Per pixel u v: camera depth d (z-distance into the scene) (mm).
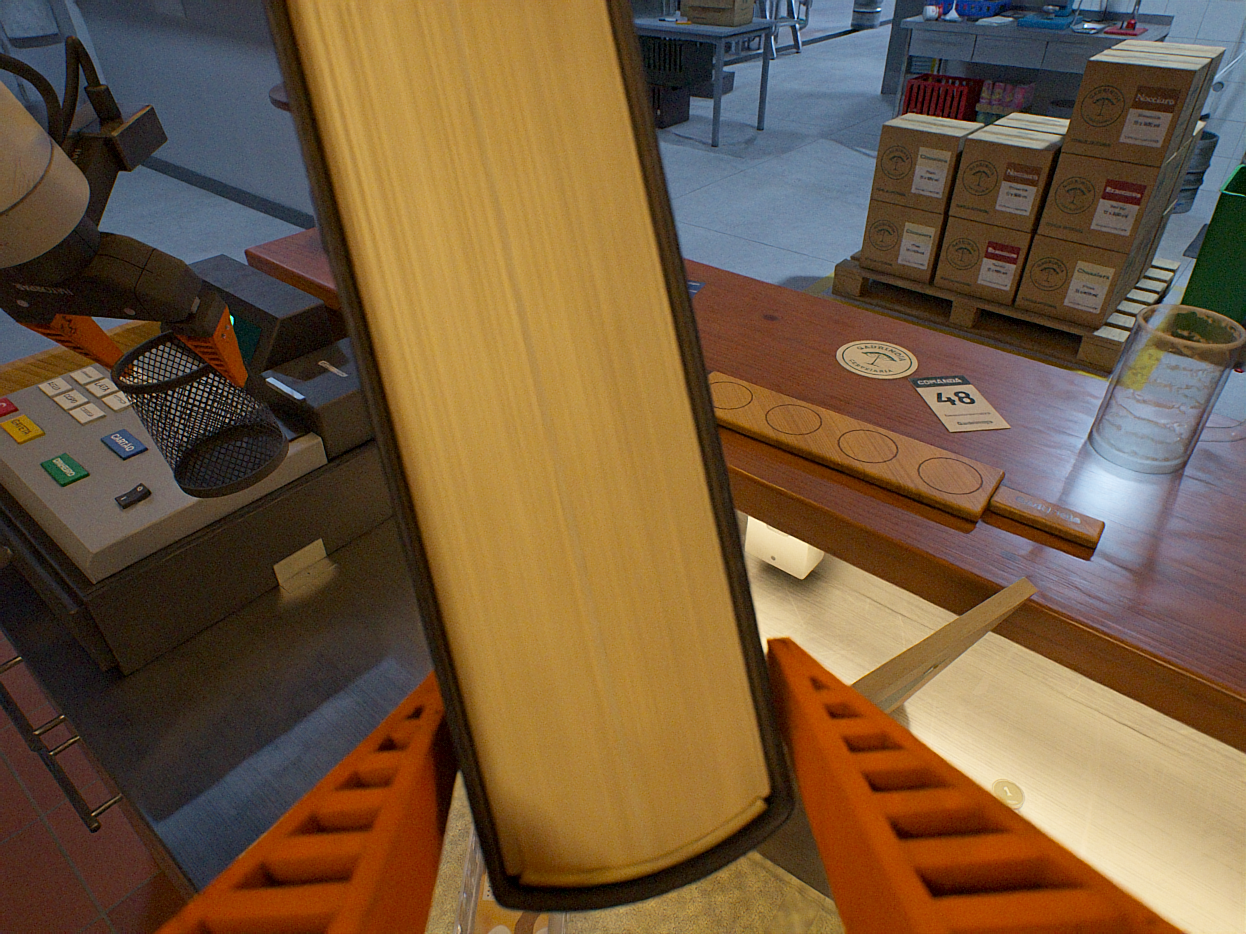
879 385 899
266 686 778
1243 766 677
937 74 5382
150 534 769
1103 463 775
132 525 763
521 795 115
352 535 946
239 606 861
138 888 1532
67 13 5093
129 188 5140
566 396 111
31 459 853
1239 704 555
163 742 728
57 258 424
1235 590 635
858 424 811
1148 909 73
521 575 112
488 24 106
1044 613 623
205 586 819
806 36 9987
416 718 120
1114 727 731
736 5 5466
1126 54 2789
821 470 770
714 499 115
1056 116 4775
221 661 804
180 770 705
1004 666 789
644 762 117
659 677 117
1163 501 727
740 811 120
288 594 879
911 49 4989
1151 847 640
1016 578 648
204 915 80
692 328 109
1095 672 617
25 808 1668
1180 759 704
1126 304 3273
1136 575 650
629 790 118
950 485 729
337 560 923
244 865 87
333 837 91
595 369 112
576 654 114
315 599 873
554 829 116
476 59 106
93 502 792
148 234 4448
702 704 118
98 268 438
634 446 113
